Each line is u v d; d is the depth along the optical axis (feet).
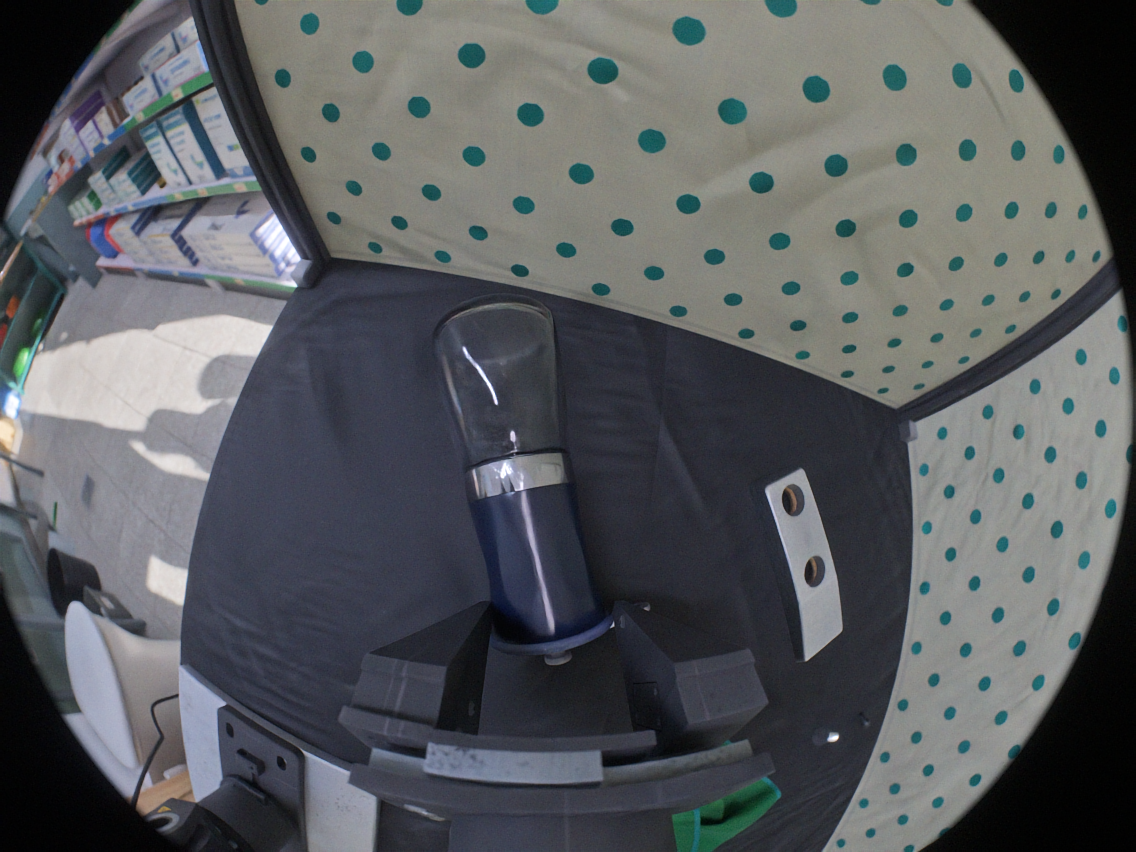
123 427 2.518
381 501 0.693
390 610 0.612
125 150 1.496
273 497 0.655
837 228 0.504
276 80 0.371
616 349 0.889
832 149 0.373
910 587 0.713
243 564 0.583
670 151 0.494
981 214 0.277
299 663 0.526
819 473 0.828
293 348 0.794
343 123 0.499
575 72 0.396
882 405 0.957
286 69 0.354
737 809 0.430
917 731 0.368
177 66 0.728
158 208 2.540
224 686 0.444
